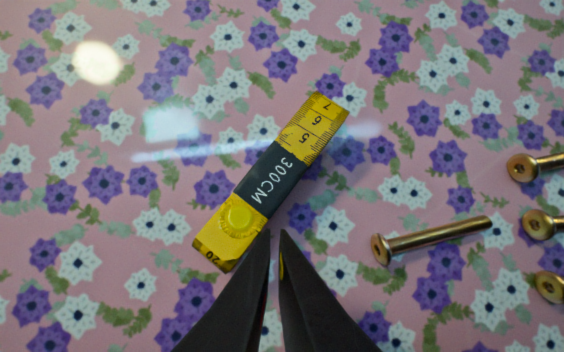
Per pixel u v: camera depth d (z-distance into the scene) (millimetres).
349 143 152
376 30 163
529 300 142
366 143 152
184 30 158
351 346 51
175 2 161
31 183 141
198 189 144
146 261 138
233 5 162
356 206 146
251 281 67
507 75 162
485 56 163
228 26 160
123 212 141
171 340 133
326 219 145
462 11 168
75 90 150
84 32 155
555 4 171
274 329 135
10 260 135
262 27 160
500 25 167
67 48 154
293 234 143
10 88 149
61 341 131
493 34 166
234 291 63
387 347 136
